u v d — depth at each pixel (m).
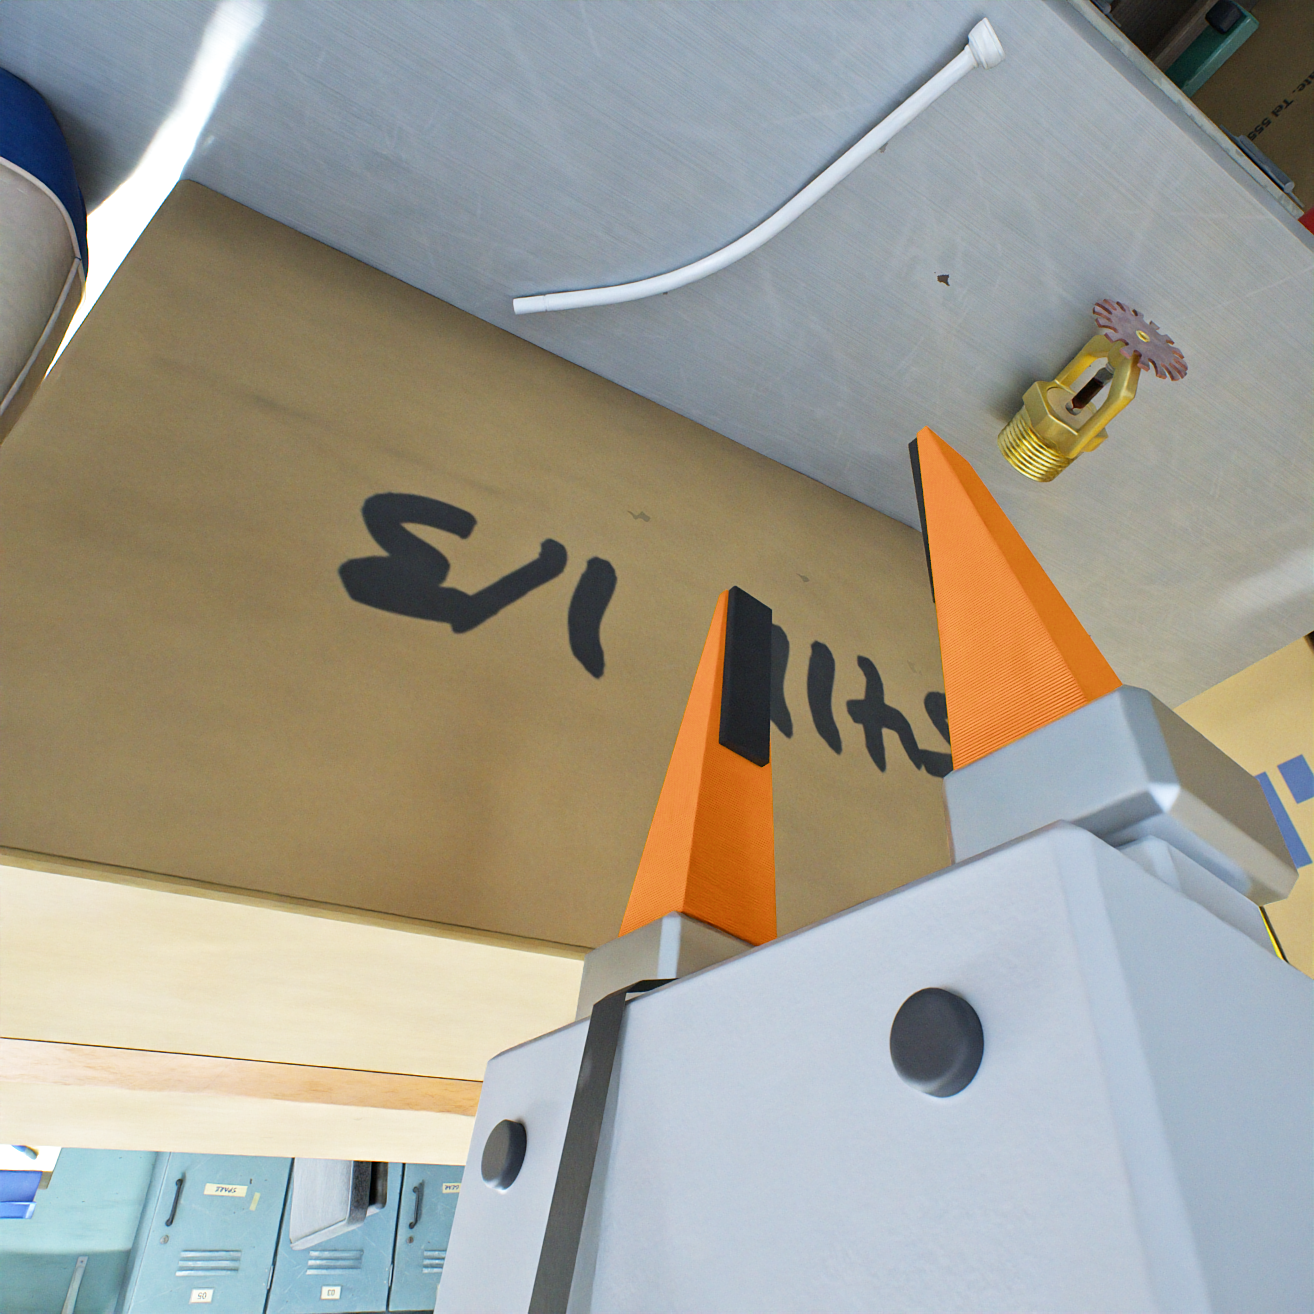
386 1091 0.268
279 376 0.225
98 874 0.142
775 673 0.265
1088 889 0.052
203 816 0.156
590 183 0.252
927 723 0.296
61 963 0.172
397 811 0.177
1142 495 0.358
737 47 0.227
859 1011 0.060
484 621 0.217
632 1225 0.068
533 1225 0.078
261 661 0.179
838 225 0.265
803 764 0.249
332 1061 0.239
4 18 0.215
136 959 0.171
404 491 0.226
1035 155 0.251
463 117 0.237
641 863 0.123
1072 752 0.070
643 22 0.221
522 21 0.220
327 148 0.242
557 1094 0.085
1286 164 0.688
